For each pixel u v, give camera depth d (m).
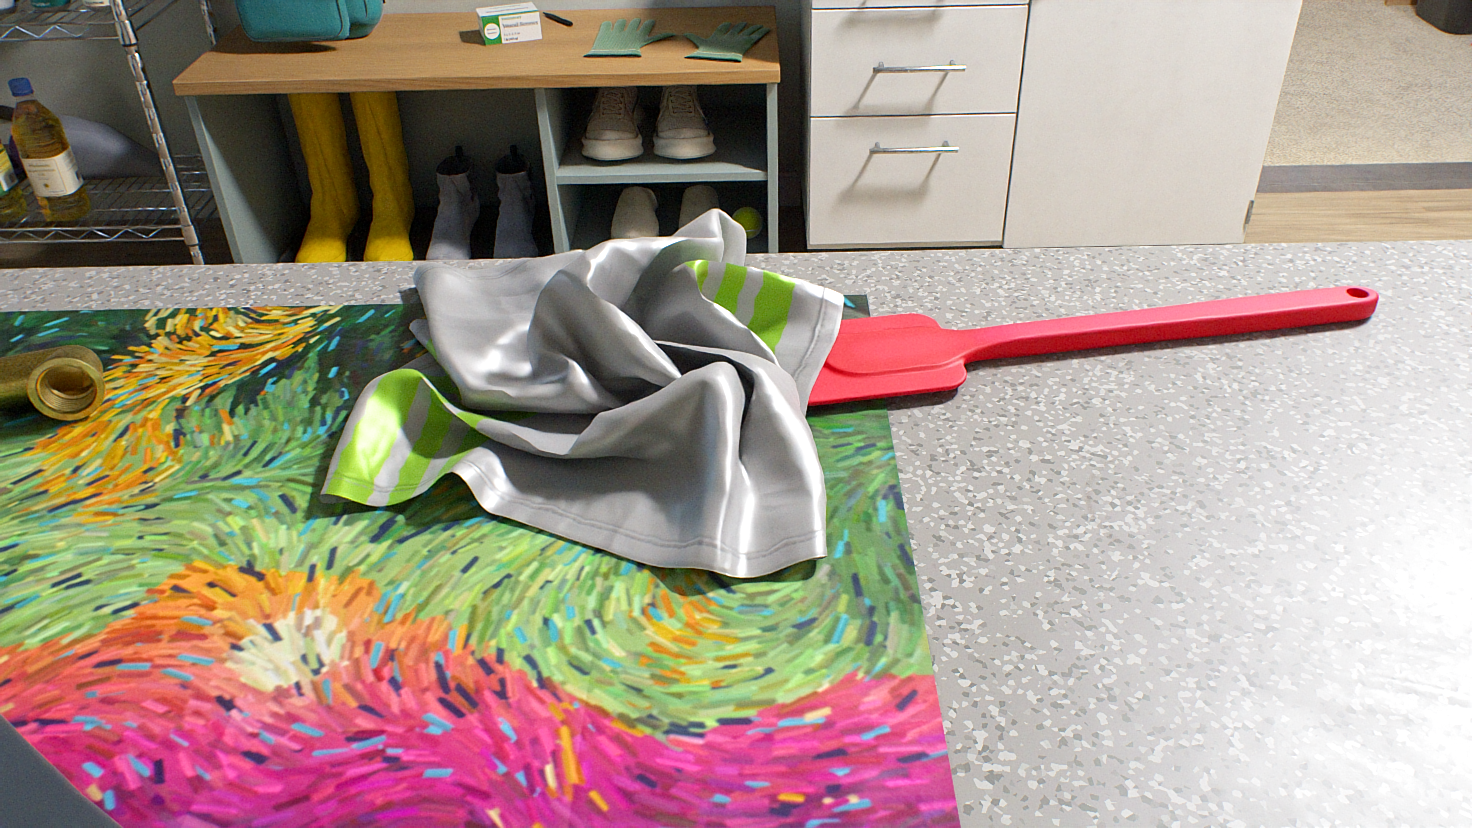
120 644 0.370
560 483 0.429
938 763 0.326
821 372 0.479
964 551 0.398
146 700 0.351
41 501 0.429
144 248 2.617
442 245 2.479
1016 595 0.381
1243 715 0.339
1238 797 0.316
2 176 2.334
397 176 2.516
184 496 0.430
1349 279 0.546
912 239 2.323
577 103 2.570
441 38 2.324
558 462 0.440
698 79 2.149
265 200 2.493
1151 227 2.310
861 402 0.471
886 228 2.309
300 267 0.577
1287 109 3.160
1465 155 2.889
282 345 0.515
